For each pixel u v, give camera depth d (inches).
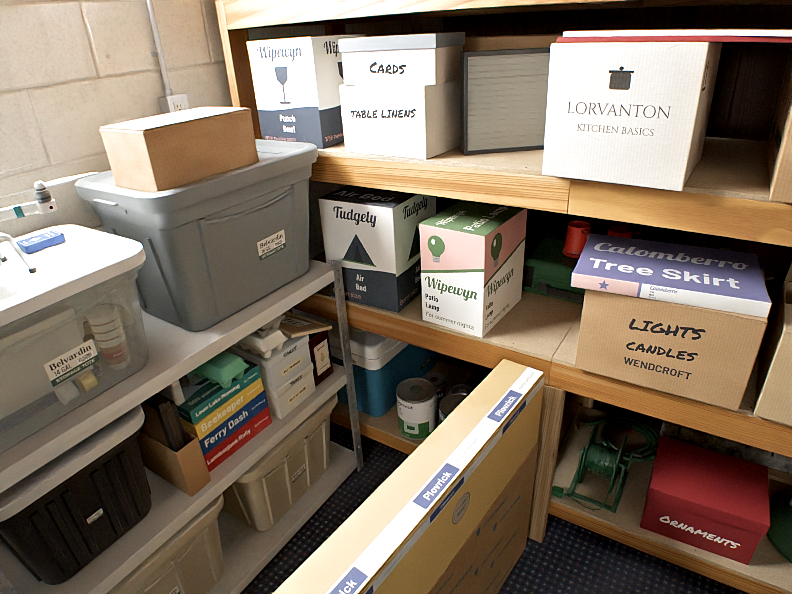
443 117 56.23
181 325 55.28
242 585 65.17
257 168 52.94
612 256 52.95
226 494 70.60
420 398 77.25
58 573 45.91
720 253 52.26
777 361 43.86
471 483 46.82
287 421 66.73
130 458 49.68
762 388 46.00
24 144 49.65
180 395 56.03
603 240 56.89
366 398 84.07
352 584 35.61
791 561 56.96
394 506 41.53
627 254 53.21
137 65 57.62
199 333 54.69
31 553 43.23
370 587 35.94
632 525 63.83
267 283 60.89
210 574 62.83
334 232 67.87
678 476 61.04
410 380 81.34
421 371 92.79
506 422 50.26
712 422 49.96
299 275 65.57
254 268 58.31
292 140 65.35
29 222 51.69
